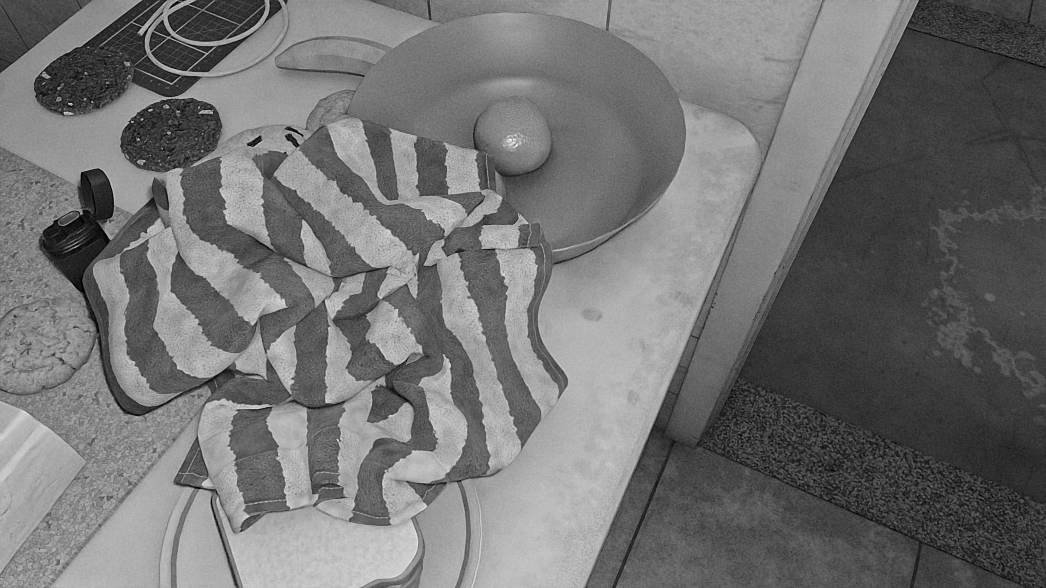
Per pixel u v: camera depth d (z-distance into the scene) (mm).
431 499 497
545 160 673
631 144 669
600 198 668
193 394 573
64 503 527
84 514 523
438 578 495
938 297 1487
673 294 629
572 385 583
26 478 490
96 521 520
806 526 1243
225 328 489
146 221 573
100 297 536
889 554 1219
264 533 479
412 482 499
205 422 511
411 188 614
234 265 551
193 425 564
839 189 1636
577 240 634
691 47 736
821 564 1210
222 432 503
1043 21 1948
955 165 1676
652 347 602
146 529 522
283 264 531
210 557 503
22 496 492
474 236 526
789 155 766
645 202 596
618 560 1212
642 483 1280
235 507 463
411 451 492
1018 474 1293
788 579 1197
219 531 513
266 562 469
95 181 564
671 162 602
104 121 733
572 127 705
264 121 735
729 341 1039
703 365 1110
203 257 535
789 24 675
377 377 526
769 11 674
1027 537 1232
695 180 697
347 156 574
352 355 520
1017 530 1238
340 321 560
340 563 469
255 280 504
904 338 1436
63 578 504
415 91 679
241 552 473
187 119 726
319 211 552
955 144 1710
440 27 673
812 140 740
